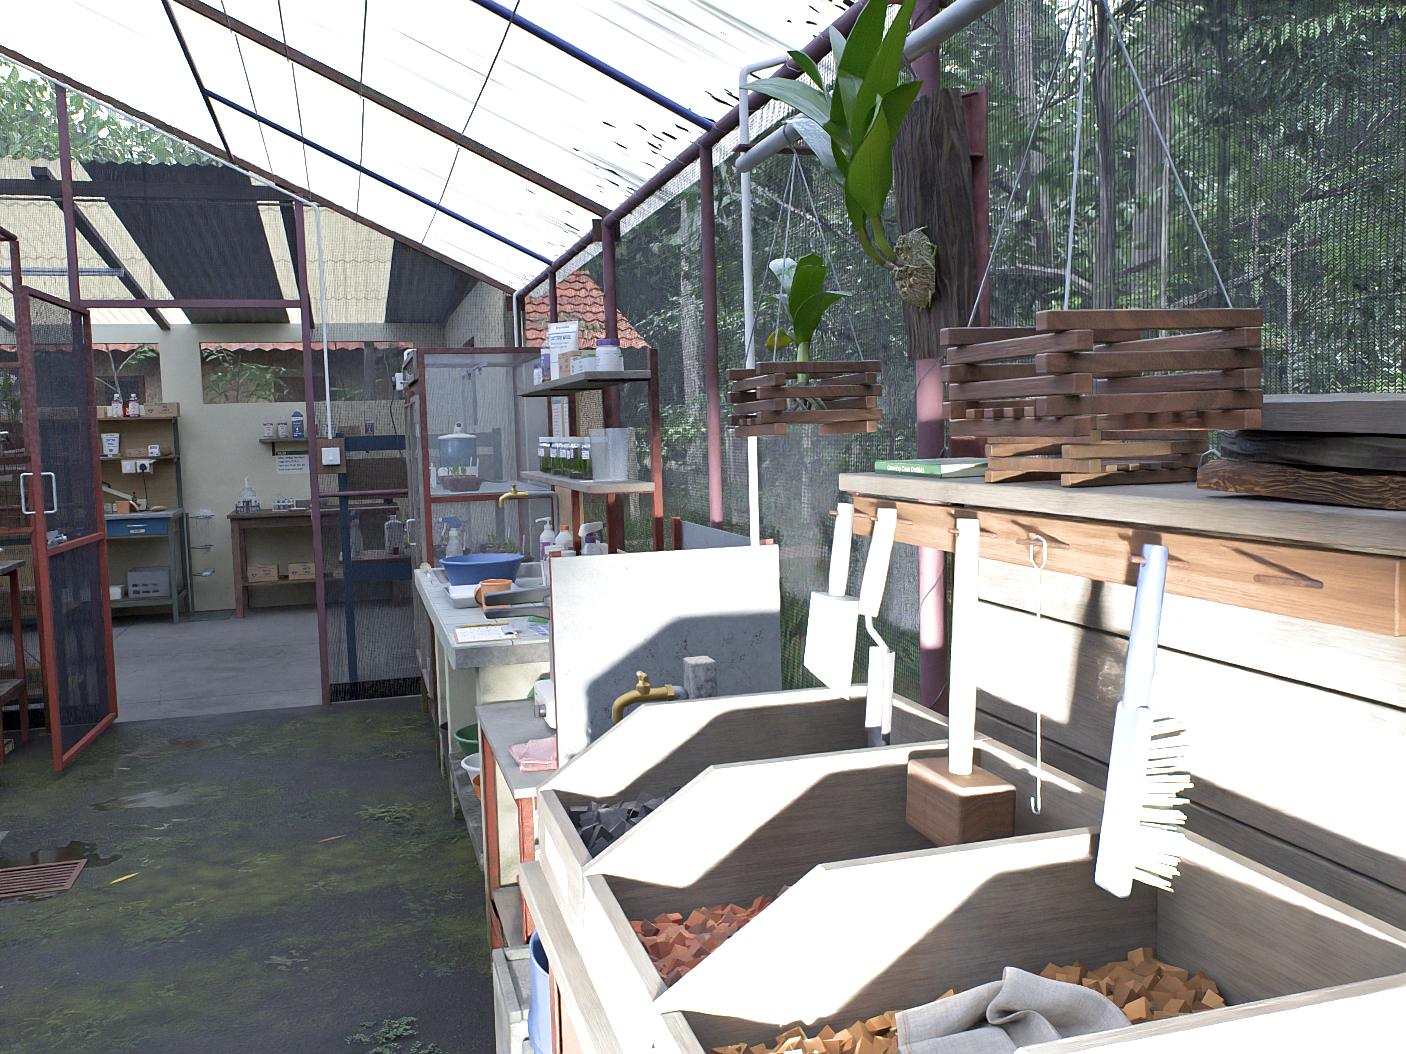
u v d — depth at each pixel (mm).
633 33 2706
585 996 1145
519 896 3070
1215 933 949
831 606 1507
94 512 5873
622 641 2396
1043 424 762
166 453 9625
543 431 5997
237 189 6151
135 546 9789
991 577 1550
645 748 1504
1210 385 793
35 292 5025
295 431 9947
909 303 1086
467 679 4349
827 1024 941
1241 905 919
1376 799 976
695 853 1217
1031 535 1124
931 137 1022
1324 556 785
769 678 2490
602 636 2384
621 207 3872
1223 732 1146
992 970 980
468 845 4094
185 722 6013
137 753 5441
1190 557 911
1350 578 766
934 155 1026
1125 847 897
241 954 3278
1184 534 922
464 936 3356
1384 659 961
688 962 1085
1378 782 973
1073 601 1375
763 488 2837
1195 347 805
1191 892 975
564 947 1255
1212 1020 686
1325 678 1021
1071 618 1380
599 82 3073
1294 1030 695
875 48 1014
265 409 9996
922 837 1288
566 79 3142
